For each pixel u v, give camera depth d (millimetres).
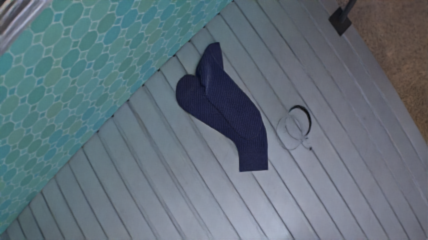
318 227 911
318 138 960
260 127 954
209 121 957
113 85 843
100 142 942
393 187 936
